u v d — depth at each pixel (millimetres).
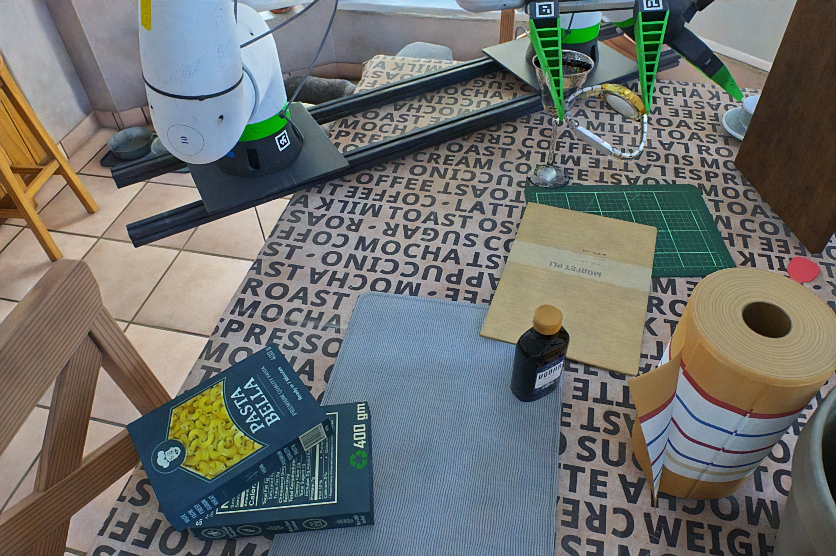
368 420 702
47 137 2005
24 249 2138
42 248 2138
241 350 820
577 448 707
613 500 662
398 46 2720
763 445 569
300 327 846
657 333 819
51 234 2189
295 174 1031
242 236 2145
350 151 1083
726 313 537
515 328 823
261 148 1006
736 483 631
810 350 505
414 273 911
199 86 730
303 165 1048
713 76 956
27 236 2186
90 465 790
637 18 608
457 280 898
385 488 677
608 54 1296
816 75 846
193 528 619
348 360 800
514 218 990
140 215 2245
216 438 652
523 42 1345
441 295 879
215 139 793
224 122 786
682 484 638
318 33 2720
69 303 731
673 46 956
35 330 683
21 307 686
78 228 2207
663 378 525
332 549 632
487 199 1025
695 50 932
